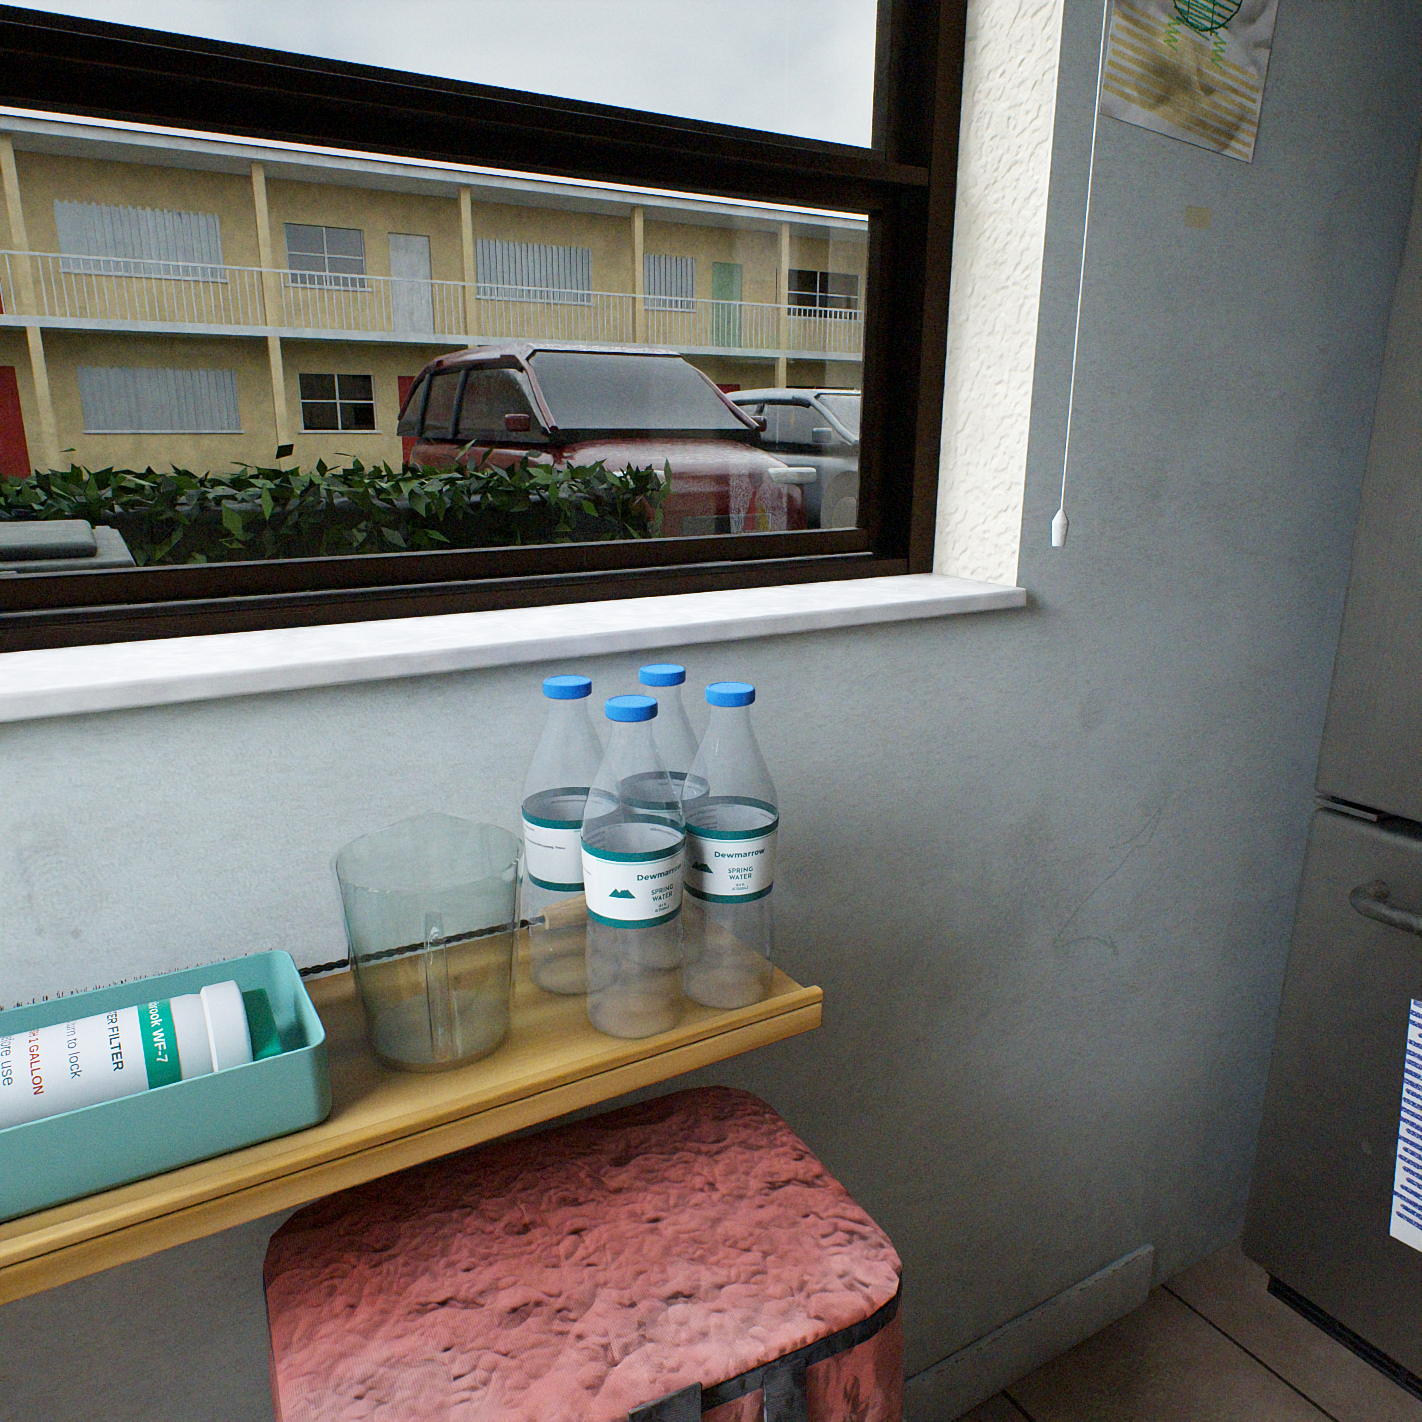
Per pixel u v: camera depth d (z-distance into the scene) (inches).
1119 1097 49.89
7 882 24.35
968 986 42.48
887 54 37.54
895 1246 43.91
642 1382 21.36
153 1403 29.03
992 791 40.58
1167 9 36.02
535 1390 21.11
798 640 34.25
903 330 40.11
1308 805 52.52
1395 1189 45.50
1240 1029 54.14
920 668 37.23
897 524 41.81
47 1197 19.94
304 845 27.63
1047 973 44.91
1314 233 42.72
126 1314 28.08
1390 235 45.31
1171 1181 54.10
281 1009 26.33
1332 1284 48.61
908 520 41.23
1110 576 41.20
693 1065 25.73
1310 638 49.24
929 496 41.28
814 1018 27.45
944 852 40.00
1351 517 48.68
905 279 39.66
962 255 38.85
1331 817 45.97
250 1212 20.81
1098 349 38.09
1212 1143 55.35
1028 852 42.48
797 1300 23.32
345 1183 21.71
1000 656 39.12
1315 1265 49.21
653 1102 30.19
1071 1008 46.35
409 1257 24.44
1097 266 37.14
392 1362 21.72
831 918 37.80
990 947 42.63
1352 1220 47.38
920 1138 43.13
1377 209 44.45
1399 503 41.90
